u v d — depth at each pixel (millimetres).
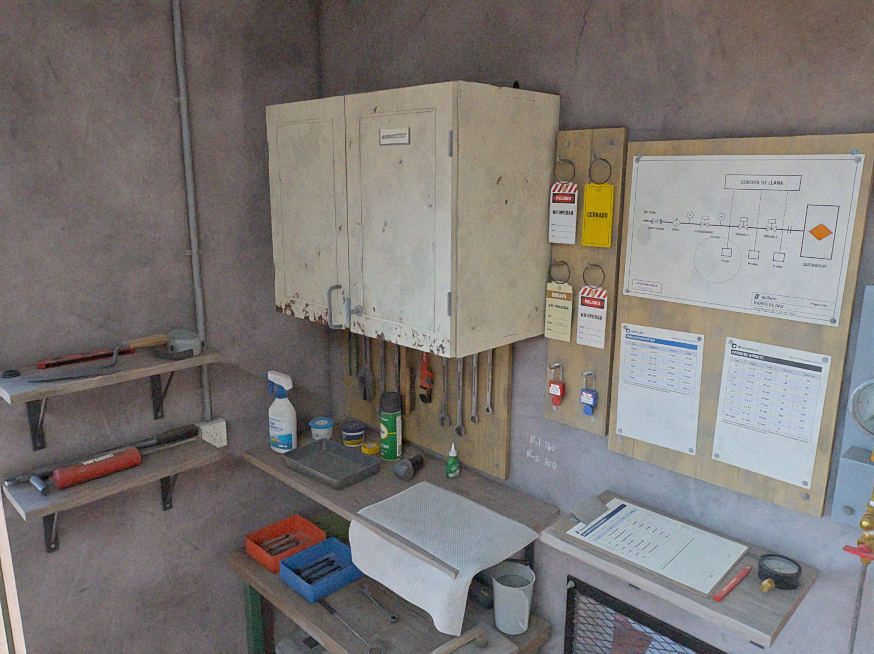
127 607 1914
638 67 1355
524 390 1704
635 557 1283
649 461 1458
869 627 1209
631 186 1386
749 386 1276
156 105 1750
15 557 1677
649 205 1364
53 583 1754
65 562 1768
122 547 1875
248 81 1926
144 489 1894
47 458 1694
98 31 1624
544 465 1696
